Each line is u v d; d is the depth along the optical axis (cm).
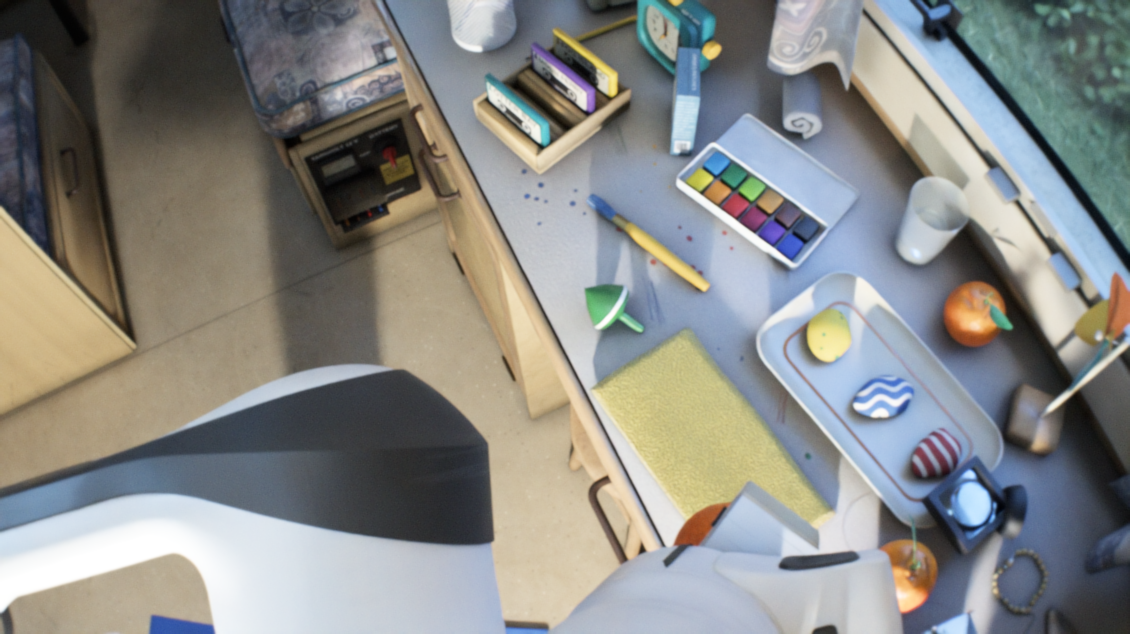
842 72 100.0
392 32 111.9
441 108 105.8
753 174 98.6
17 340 159.1
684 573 30.2
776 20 94.7
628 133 103.0
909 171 99.5
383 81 157.5
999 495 78.4
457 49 109.9
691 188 98.3
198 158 204.0
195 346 182.0
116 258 192.8
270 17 160.1
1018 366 88.2
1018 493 77.1
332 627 23.7
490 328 181.1
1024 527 80.5
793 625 30.5
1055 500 81.4
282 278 188.3
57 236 158.6
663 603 26.2
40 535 24.2
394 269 188.0
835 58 100.8
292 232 193.3
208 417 26.7
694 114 94.4
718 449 85.1
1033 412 82.9
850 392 87.6
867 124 102.6
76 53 224.2
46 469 170.4
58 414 176.0
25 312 153.8
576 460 160.1
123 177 203.0
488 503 28.2
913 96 92.3
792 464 83.9
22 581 24.3
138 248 193.6
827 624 30.5
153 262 191.7
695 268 94.9
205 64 217.8
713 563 32.4
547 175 100.8
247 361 180.0
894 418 86.1
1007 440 84.0
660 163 101.0
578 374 90.2
